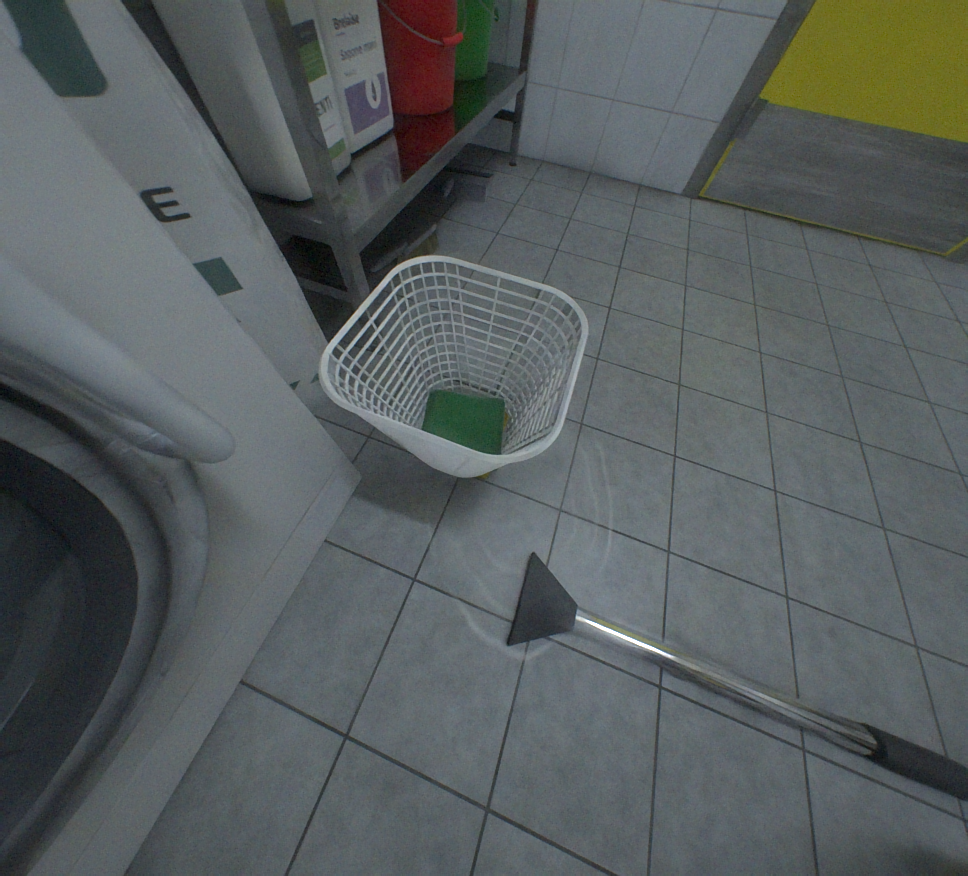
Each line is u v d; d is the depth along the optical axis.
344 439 0.594
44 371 0.121
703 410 0.681
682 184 1.137
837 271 0.978
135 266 0.169
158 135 0.265
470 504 0.549
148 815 0.326
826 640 0.481
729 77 0.909
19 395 0.117
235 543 0.309
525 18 0.887
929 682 0.462
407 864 0.348
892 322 0.871
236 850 0.345
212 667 0.342
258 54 0.386
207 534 0.224
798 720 0.405
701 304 0.857
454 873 0.347
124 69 0.233
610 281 0.882
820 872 0.364
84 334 0.098
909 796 0.401
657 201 1.125
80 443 0.139
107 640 0.192
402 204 0.595
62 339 0.094
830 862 0.369
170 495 0.184
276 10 0.296
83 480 0.148
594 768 0.395
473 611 0.470
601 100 1.038
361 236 0.517
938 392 0.751
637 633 0.443
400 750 0.392
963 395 0.751
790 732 0.424
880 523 0.579
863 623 0.495
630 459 0.612
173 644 0.224
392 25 0.611
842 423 0.687
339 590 0.473
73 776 0.189
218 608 0.317
